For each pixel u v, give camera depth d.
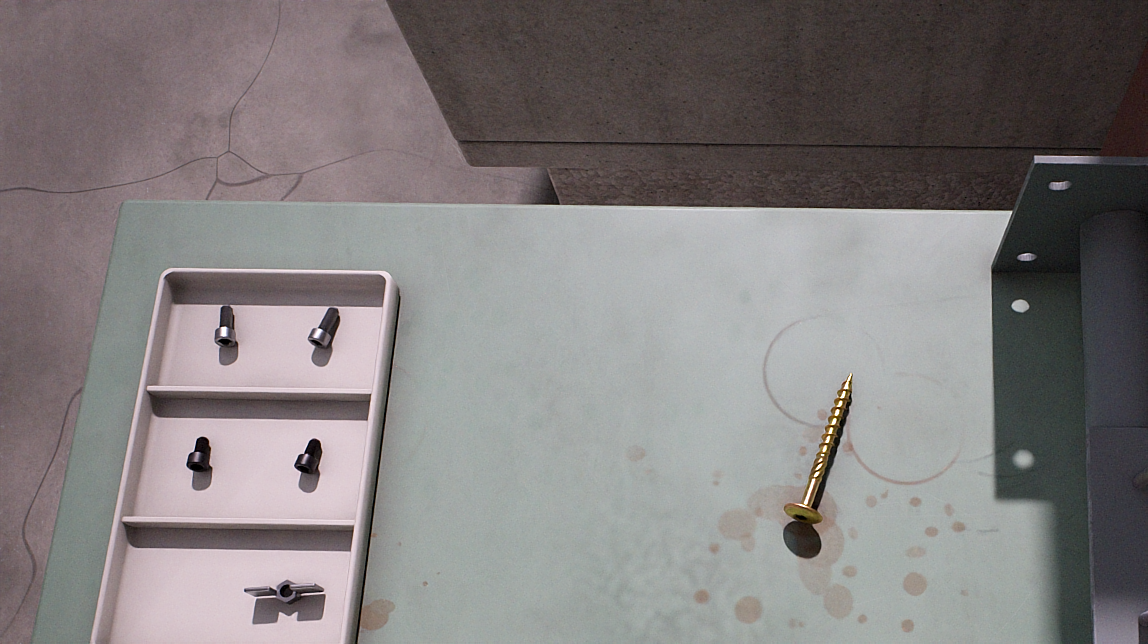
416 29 0.776
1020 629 0.567
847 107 0.850
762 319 0.615
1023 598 0.572
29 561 1.354
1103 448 0.519
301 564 0.576
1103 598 0.505
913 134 0.880
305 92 1.531
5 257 1.465
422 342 0.613
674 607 0.572
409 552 0.581
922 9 0.749
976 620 0.569
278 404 0.600
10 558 1.355
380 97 1.528
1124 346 0.533
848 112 0.855
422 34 0.781
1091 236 0.552
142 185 1.493
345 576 0.574
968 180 0.995
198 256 0.628
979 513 0.584
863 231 0.629
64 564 0.580
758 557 0.579
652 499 0.587
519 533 0.583
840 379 0.605
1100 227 0.549
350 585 0.560
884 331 0.613
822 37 0.777
